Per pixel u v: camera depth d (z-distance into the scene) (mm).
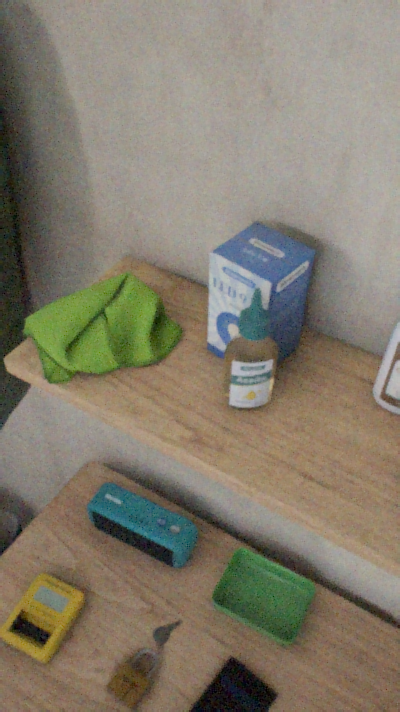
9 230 703
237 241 508
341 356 574
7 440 1221
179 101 521
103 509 867
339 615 832
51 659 788
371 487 475
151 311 573
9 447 1239
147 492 962
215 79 491
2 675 774
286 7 427
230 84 486
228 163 533
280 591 850
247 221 561
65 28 538
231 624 822
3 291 730
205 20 465
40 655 771
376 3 396
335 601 845
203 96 506
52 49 559
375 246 506
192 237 611
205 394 539
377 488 474
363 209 491
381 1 394
